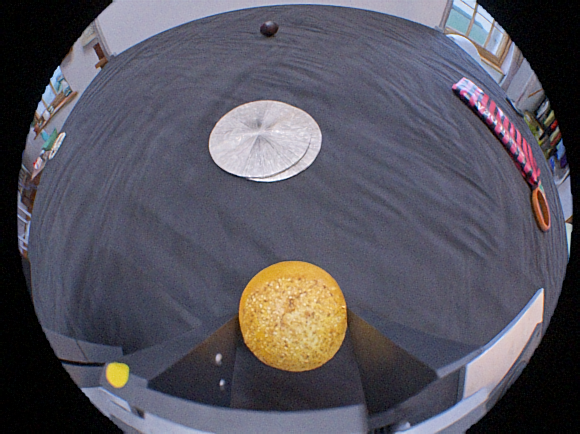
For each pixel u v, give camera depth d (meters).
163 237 0.157
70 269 0.138
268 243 0.157
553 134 0.844
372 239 0.158
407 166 0.185
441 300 0.137
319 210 0.167
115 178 0.181
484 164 0.192
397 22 0.394
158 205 0.168
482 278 0.141
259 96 0.220
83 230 0.157
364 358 0.086
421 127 0.207
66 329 0.107
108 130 0.214
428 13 0.387
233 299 0.141
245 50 0.272
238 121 0.196
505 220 0.163
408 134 0.201
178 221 0.163
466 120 0.222
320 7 0.401
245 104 0.206
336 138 0.195
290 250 0.155
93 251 0.149
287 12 0.370
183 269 0.148
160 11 0.315
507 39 0.535
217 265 0.150
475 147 0.202
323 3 0.418
